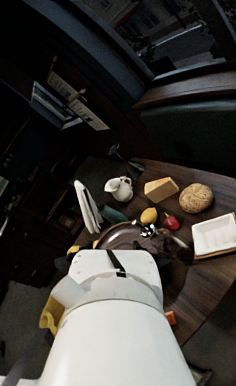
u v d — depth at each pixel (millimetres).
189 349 731
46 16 503
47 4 467
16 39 765
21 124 3023
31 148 3313
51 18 521
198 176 540
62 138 3605
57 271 2192
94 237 763
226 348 594
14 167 3228
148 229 311
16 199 1944
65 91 1207
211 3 266
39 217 1892
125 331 58
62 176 3707
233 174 722
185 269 414
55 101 2114
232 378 437
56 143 3386
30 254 1879
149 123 900
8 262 1742
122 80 849
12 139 3019
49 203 2100
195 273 388
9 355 1892
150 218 543
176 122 739
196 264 400
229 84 455
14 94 2297
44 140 3411
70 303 88
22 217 1722
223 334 663
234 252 344
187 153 869
